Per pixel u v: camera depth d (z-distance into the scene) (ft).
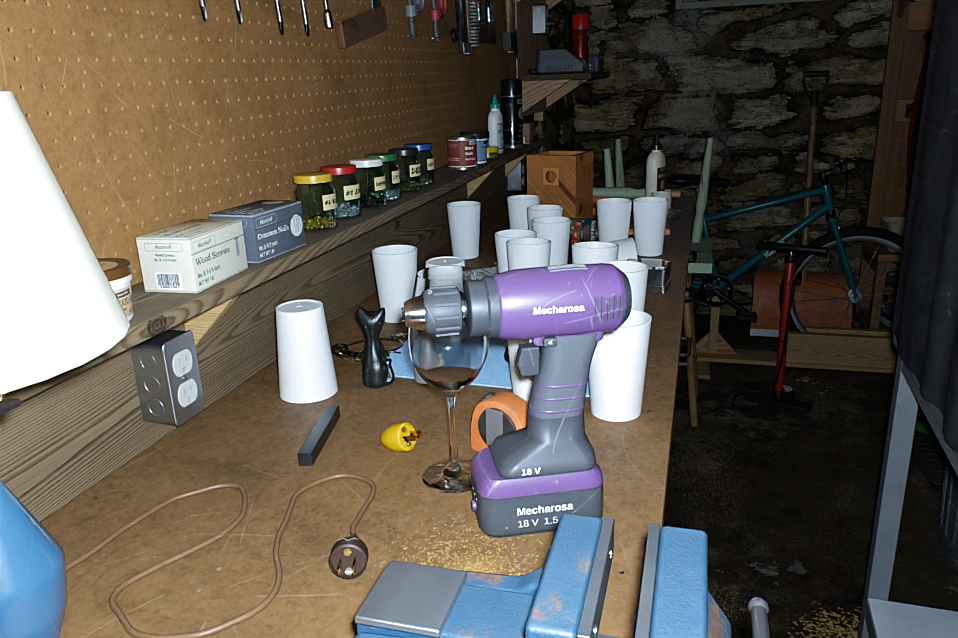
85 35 2.563
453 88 6.318
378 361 3.447
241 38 3.418
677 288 4.857
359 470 2.760
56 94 2.461
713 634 1.450
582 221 6.064
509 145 7.549
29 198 1.276
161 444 3.021
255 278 3.032
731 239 13.277
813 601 6.369
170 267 2.733
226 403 3.383
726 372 11.160
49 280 1.277
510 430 2.718
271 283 3.785
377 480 2.687
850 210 12.618
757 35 12.192
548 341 2.193
